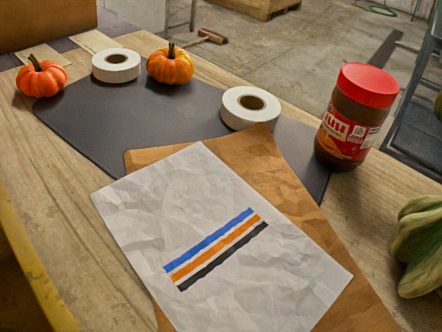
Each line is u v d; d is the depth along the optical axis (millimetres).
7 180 323
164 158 365
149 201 307
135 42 678
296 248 255
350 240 261
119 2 2241
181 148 382
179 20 3357
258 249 257
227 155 373
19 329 182
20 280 219
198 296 220
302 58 2629
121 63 532
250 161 364
